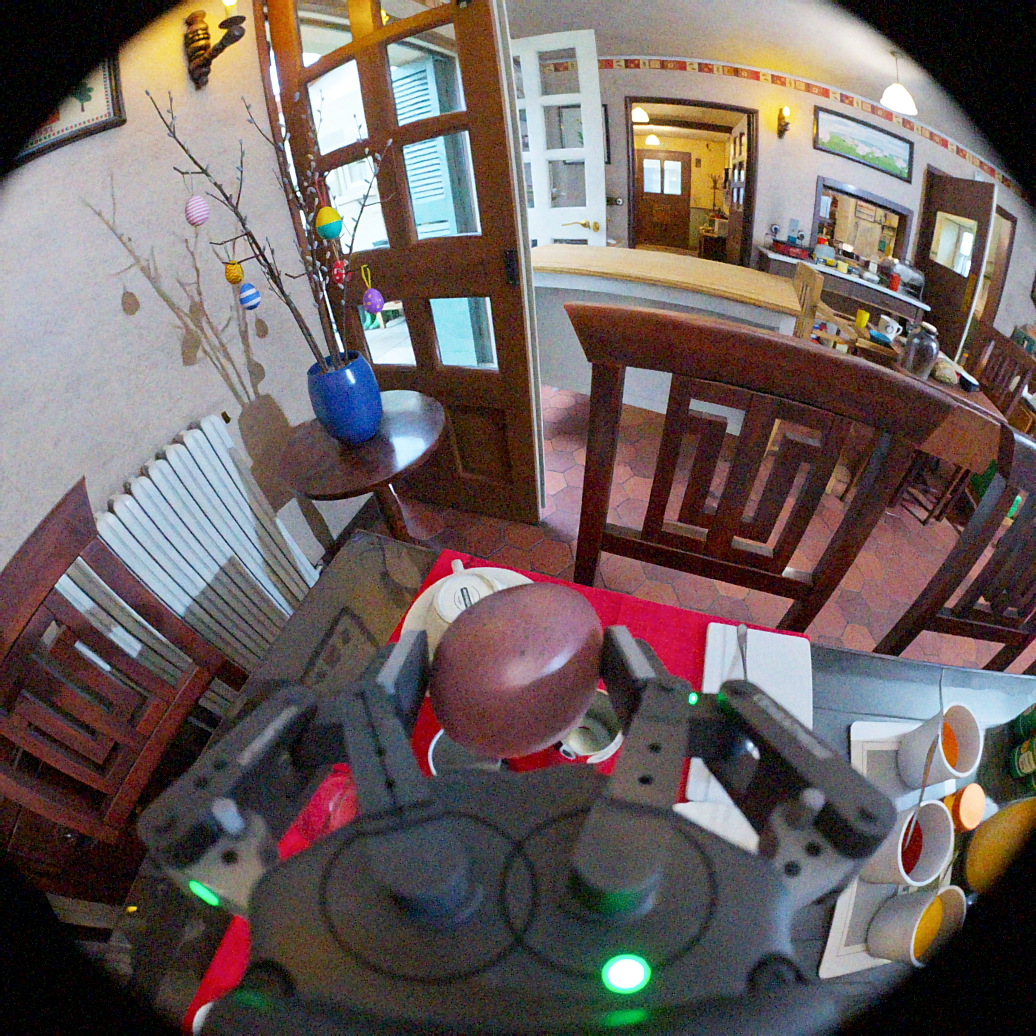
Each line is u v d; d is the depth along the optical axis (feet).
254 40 1.320
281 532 3.582
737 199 8.541
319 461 2.882
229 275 2.036
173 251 2.020
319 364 2.531
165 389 2.424
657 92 5.914
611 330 1.340
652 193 20.076
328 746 0.274
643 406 6.026
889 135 3.566
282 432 3.810
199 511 2.653
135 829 1.059
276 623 3.680
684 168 17.892
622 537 1.922
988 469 3.476
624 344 1.356
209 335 2.670
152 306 2.056
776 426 4.959
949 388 2.923
